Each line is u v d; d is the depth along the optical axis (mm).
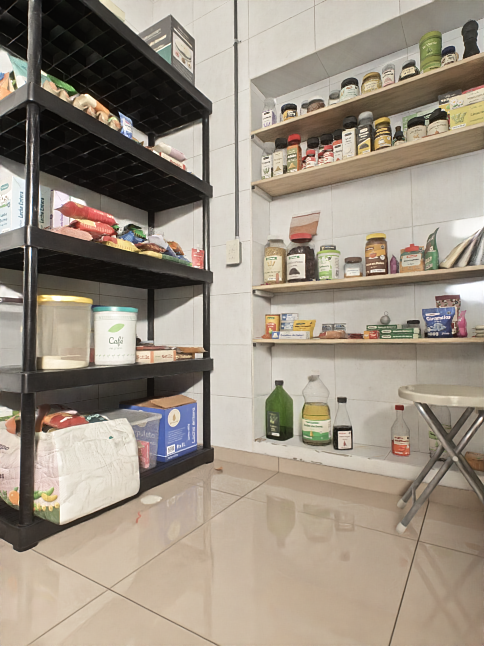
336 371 1751
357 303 1712
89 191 1799
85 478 1141
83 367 1299
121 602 847
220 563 991
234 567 973
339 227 1768
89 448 1202
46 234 1134
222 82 1922
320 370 1792
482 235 1335
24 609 828
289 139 1751
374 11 1528
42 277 1589
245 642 732
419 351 1569
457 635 746
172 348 1715
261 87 1891
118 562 1000
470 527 1168
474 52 1357
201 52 2002
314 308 1819
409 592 873
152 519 1237
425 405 1293
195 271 1745
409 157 1531
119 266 1552
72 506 1095
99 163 1620
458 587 889
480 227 1471
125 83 1694
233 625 776
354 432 1698
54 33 1433
